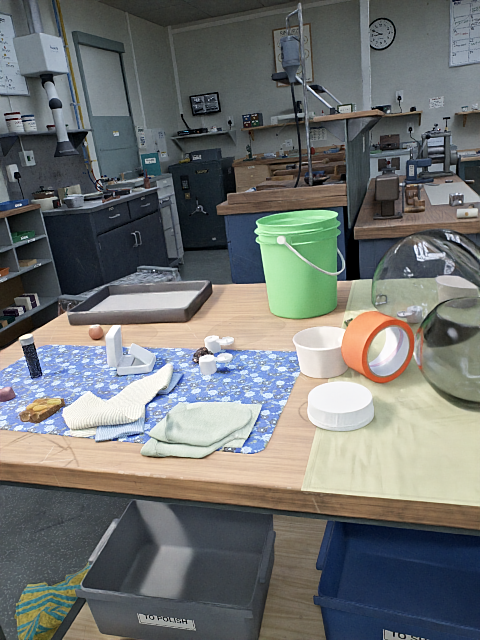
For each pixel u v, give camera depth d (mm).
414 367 800
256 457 627
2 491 2038
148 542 1398
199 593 1228
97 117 4457
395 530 1241
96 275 3489
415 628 966
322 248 1011
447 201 2551
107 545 1227
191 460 636
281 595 1203
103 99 4585
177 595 1230
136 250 3945
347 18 5287
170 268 2000
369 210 2581
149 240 4151
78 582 1538
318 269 999
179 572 1296
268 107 5816
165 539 1380
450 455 586
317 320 1043
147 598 1059
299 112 5574
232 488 590
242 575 1264
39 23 3494
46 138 3802
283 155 5472
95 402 773
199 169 5621
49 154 3834
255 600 1057
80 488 661
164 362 927
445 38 5118
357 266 3019
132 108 5094
